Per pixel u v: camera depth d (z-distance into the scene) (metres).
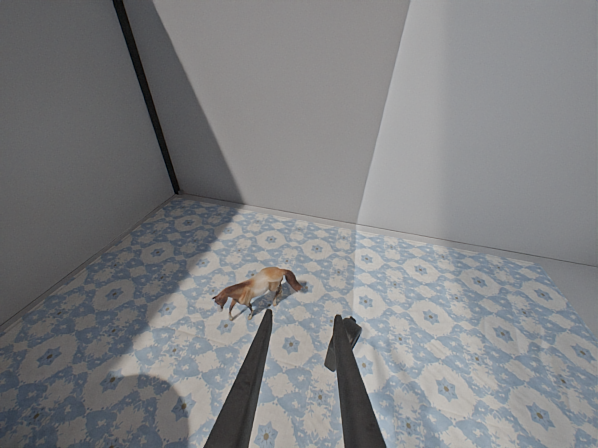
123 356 0.526
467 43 0.560
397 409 0.465
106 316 0.600
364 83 0.660
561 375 0.522
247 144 0.862
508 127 0.634
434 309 0.645
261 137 0.832
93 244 0.759
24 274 0.601
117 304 0.628
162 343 0.551
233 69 0.726
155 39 0.733
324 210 0.944
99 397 0.465
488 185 0.732
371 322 0.609
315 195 0.914
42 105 0.576
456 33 0.555
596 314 0.648
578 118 0.588
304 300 0.655
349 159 0.797
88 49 0.648
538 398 0.486
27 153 0.565
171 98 0.833
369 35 0.597
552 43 0.526
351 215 0.925
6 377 0.488
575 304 0.672
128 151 0.819
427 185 0.781
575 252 0.784
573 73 0.544
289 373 0.509
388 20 0.572
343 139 0.764
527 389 0.499
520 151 0.659
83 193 0.702
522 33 0.528
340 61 0.645
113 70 0.722
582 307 0.665
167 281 0.692
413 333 0.589
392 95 0.659
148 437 0.421
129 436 0.421
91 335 0.561
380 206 0.870
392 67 0.623
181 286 0.679
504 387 0.500
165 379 0.493
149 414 0.447
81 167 0.684
